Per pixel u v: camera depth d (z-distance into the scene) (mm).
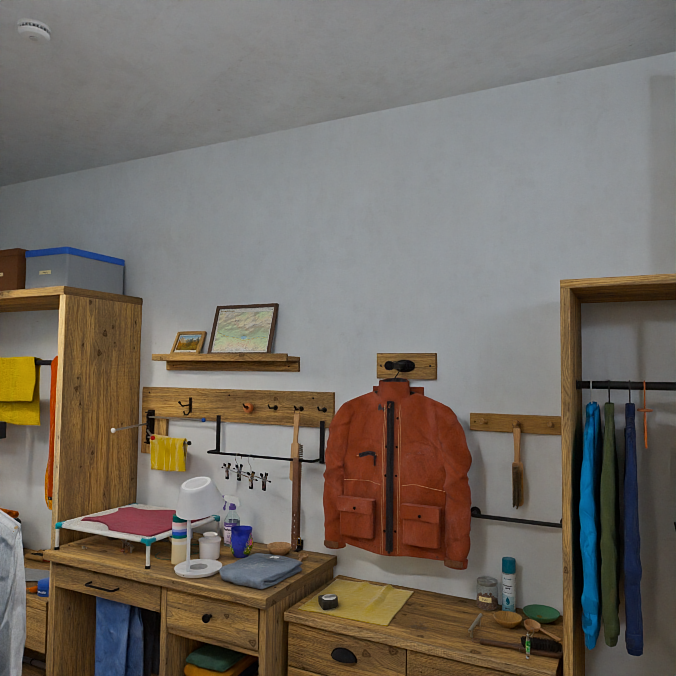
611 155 2209
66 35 2074
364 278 2634
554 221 2287
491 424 2332
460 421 2408
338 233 2705
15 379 3048
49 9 1925
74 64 2272
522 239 2337
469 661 1885
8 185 3789
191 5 1895
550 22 1964
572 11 1903
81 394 2854
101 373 2962
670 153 2122
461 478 2210
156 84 2424
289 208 2830
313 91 2470
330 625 2108
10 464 3635
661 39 2057
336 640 2108
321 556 2601
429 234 2510
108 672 2533
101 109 2665
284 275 2823
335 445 2453
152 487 3118
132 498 3133
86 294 2888
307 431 2722
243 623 2181
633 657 2089
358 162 2679
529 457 2281
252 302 2897
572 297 1909
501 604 2298
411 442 2311
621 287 1801
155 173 3228
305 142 2810
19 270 3010
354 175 2684
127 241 3295
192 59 2225
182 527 2483
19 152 3211
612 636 1709
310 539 2685
